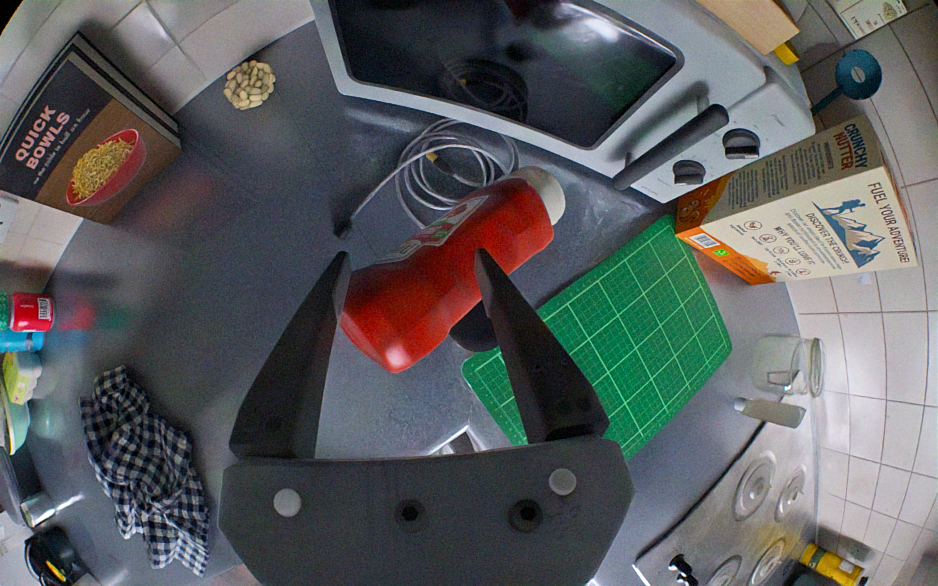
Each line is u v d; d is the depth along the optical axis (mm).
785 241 278
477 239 165
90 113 126
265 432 67
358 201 340
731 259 387
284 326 327
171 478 279
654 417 393
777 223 259
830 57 154
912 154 109
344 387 337
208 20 206
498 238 172
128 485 256
